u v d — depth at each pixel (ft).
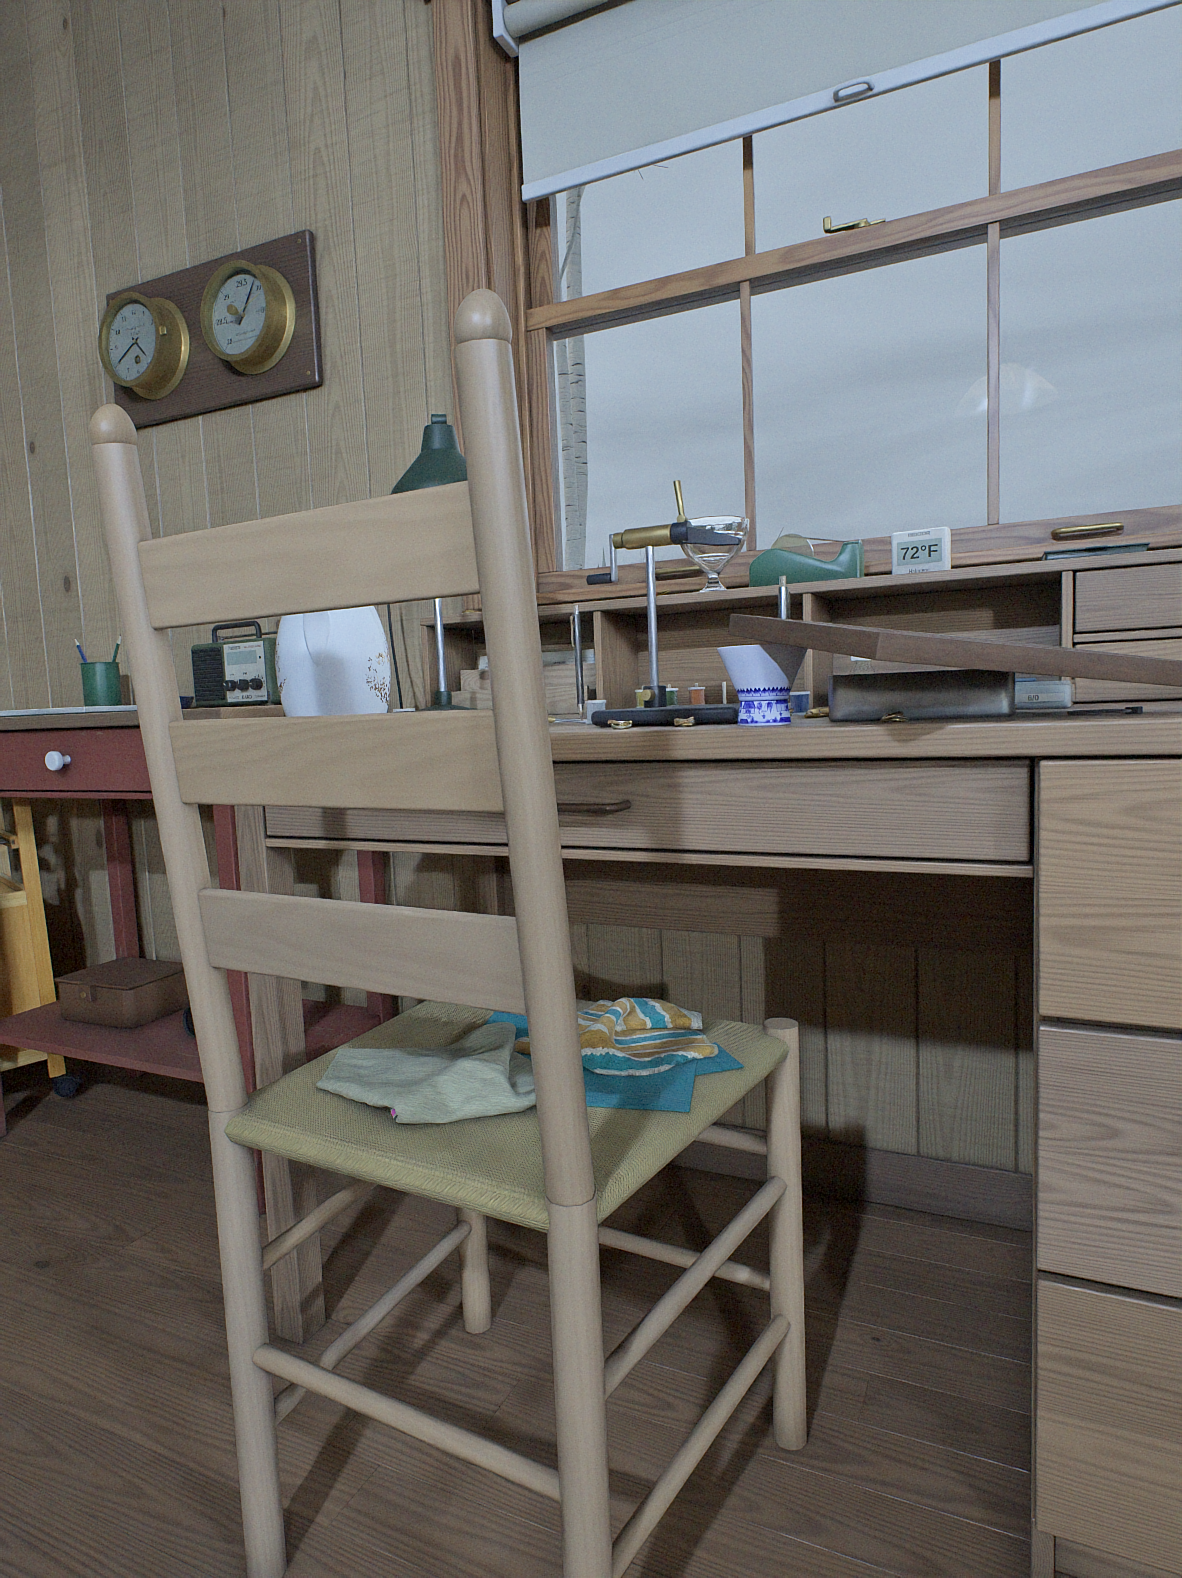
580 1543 2.178
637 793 2.970
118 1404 3.593
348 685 3.581
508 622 1.866
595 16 4.945
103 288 6.432
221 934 2.551
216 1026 2.630
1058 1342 2.540
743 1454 3.233
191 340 6.056
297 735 2.255
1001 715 2.711
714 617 4.719
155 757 2.484
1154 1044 2.364
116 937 6.755
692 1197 4.892
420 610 5.600
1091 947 2.403
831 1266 4.261
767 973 4.908
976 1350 3.688
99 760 5.058
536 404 5.439
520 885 1.978
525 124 5.160
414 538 1.969
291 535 2.134
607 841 3.033
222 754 2.400
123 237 6.303
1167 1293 2.412
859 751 2.594
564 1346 2.140
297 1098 2.776
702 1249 4.433
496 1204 2.208
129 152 6.207
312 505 5.869
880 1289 4.084
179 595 2.357
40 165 6.579
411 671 5.674
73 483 6.765
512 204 5.320
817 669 4.178
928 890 4.319
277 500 5.977
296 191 5.662
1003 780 2.507
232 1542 2.975
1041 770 2.410
